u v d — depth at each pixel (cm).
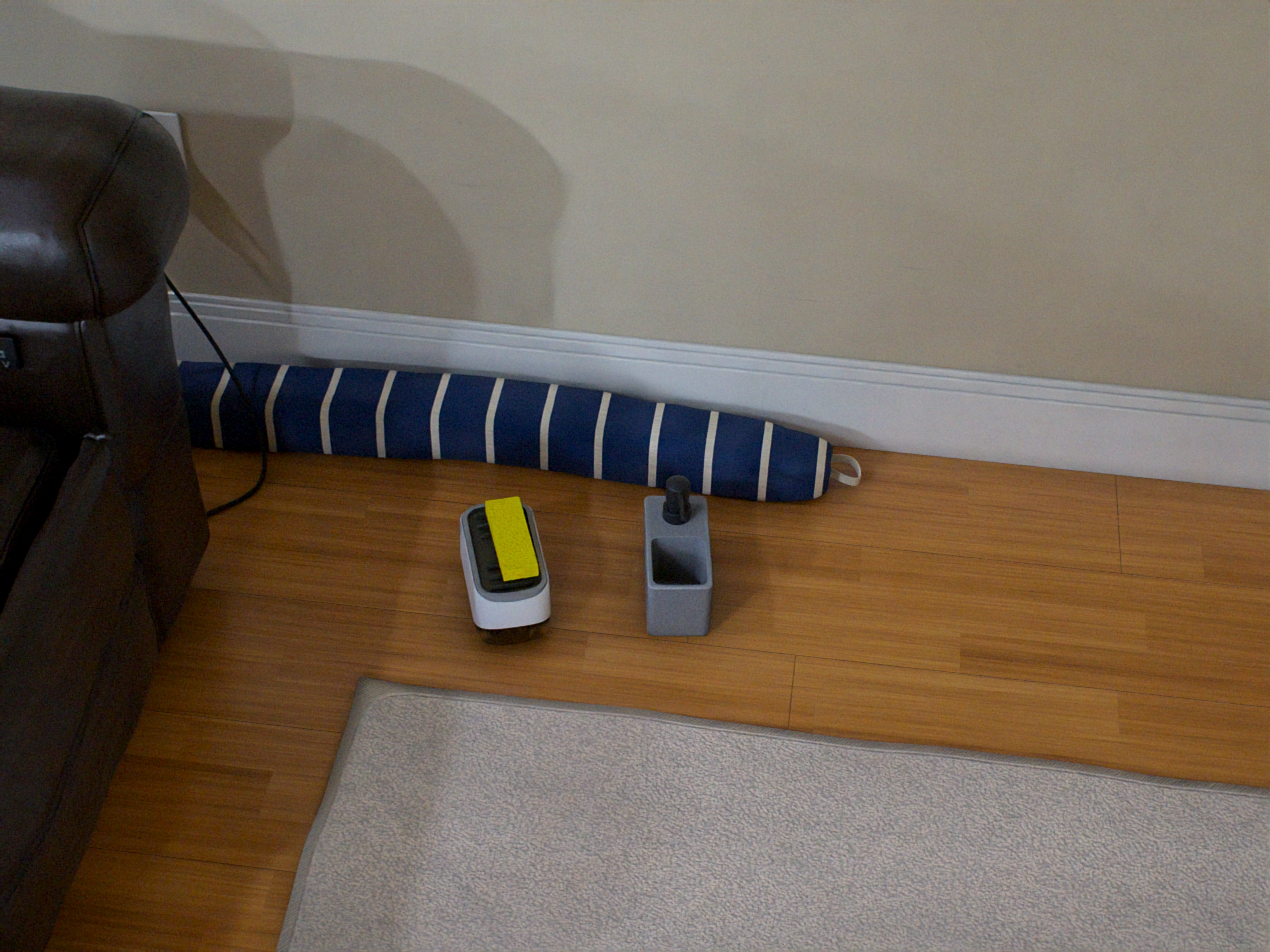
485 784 225.0
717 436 256.2
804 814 222.9
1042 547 254.3
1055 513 258.7
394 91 239.6
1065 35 223.3
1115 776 227.2
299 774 226.3
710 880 216.5
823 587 248.6
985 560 252.5
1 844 181.3
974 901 215.3
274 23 235.3
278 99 242.5
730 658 239.9
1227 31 220.4
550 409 259.3
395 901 213.6
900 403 260.4
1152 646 242.7
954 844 220.5
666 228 248.1
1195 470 261.7
